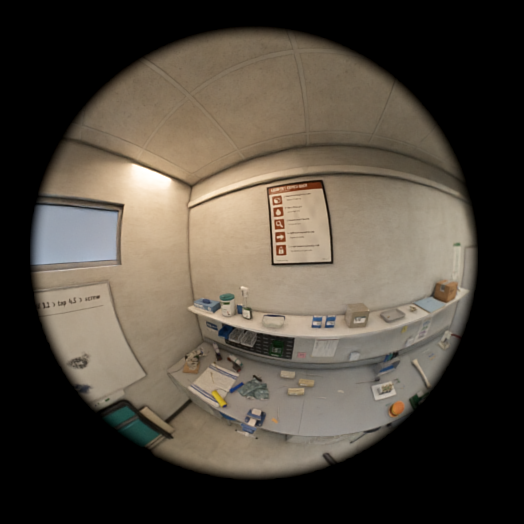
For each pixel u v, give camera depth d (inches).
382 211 19.65
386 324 13.76
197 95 8.78
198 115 14.42
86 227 10.63
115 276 18.66
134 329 20.53
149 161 23.50
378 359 16.34
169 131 16.07
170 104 8.45
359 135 15.27
